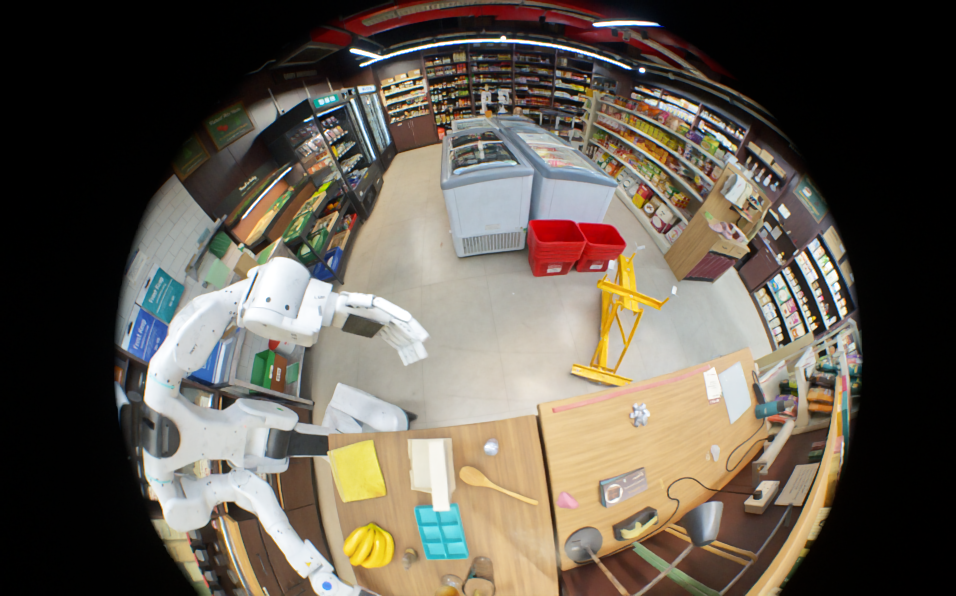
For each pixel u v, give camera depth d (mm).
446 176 1140
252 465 335
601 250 1465
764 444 401
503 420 552
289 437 507
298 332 197
